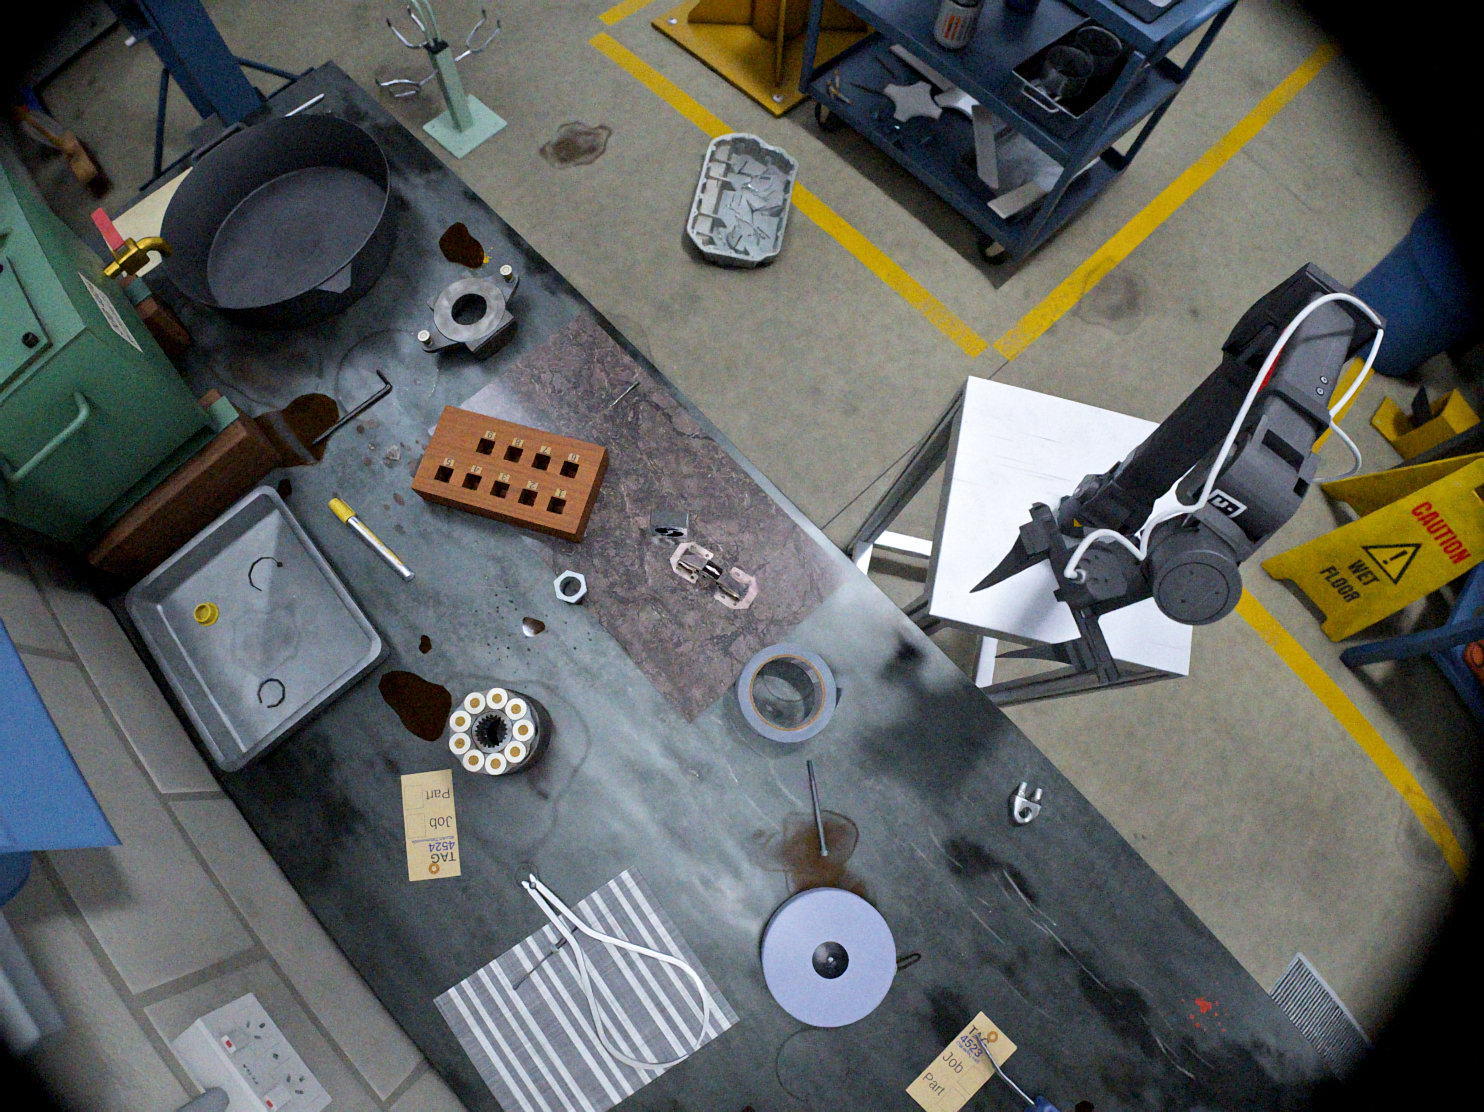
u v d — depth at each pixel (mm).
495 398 944
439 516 908
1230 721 1712
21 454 632
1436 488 1365
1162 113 1748
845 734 839
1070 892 791
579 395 945
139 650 866
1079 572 521
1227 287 2033
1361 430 1916
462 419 888
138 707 804
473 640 868
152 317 896
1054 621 932
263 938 700
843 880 798
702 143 2156
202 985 577
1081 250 2059
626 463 920
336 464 927
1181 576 508
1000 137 1980
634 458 922
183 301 995
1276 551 1823
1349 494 1781
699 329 1990
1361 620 1664
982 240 1992
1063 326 1992
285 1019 634
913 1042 753
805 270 2037
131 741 747
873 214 2087
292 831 812
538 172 2132
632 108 2195
